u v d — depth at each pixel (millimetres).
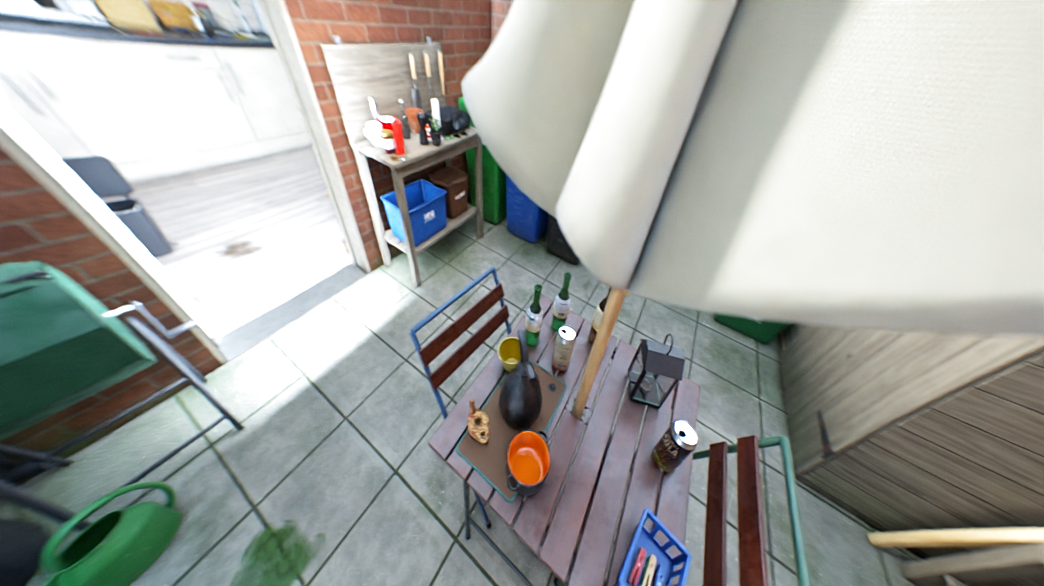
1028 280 216
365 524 1283
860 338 1529
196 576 1167
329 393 1656
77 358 1034
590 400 947
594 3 340
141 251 1488
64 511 1164
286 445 1467
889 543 1399
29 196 1119
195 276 2171
